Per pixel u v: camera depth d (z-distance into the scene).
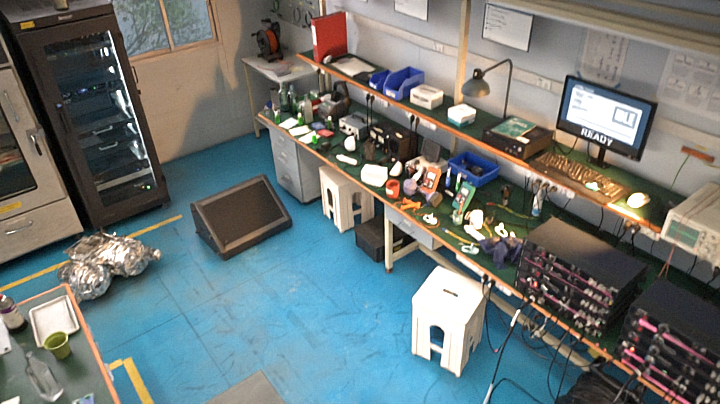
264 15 4.976
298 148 4.016
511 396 2.843
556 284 2.326
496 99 3.184
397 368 3.013
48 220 3.823
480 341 3.146
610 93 2.408
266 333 3.260
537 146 2.760
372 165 3.463
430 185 3.153
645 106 2.301
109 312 3.465
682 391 1.939
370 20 3.844
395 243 3.748
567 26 2.639
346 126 3.816
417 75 3.425
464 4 2.958
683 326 1.923
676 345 1.933
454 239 2.836
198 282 3.657
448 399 2.842
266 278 3.658
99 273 3.463
